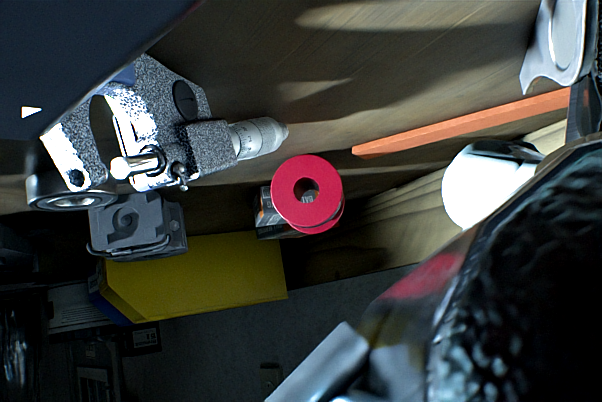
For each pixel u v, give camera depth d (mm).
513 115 325
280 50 206
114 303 679
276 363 799
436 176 474
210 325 1012
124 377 1628
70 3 67
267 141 253
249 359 877
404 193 510
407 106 294
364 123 312
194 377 1104
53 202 314
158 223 382
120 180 347
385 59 230
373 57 226
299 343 739
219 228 599
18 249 404
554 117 365
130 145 189
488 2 196
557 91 306
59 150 152
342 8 183
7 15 68
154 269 599
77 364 2382
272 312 800
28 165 290
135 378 1516
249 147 238
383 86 260
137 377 1496
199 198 435
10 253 408
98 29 74
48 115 99
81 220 445
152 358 1358
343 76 240
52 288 862
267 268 647
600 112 202
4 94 88
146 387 1422
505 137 398
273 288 645
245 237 644
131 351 1114
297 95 254
